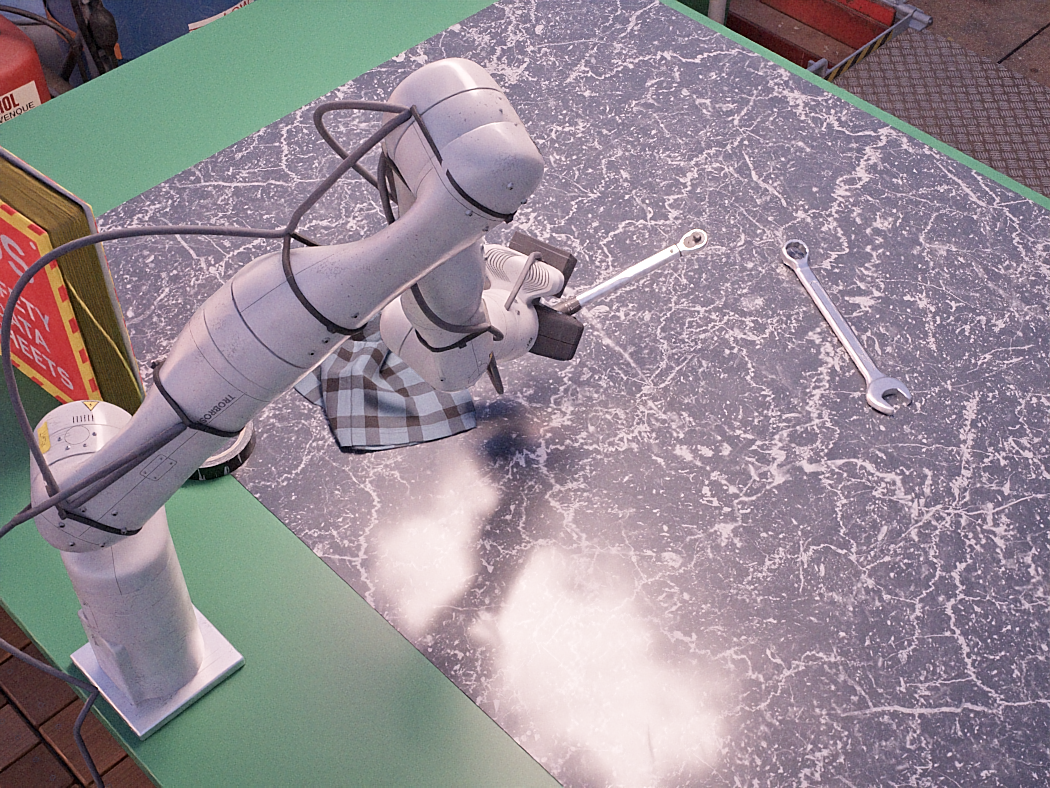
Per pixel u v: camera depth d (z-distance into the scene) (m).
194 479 1.523
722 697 1.345
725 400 1.600
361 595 1.424
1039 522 1.484
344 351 1.605
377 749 1.311
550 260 1.442
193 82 2.011
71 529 1.108
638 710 1.336
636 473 1.529
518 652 1.379
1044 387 1.613
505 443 1.558
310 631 1.397
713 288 1.723
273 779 1.291
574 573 1.441
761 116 1.954
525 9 2.132
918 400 1.600
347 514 1.492
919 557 1.454
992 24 3.658
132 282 1.732
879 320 1.686
